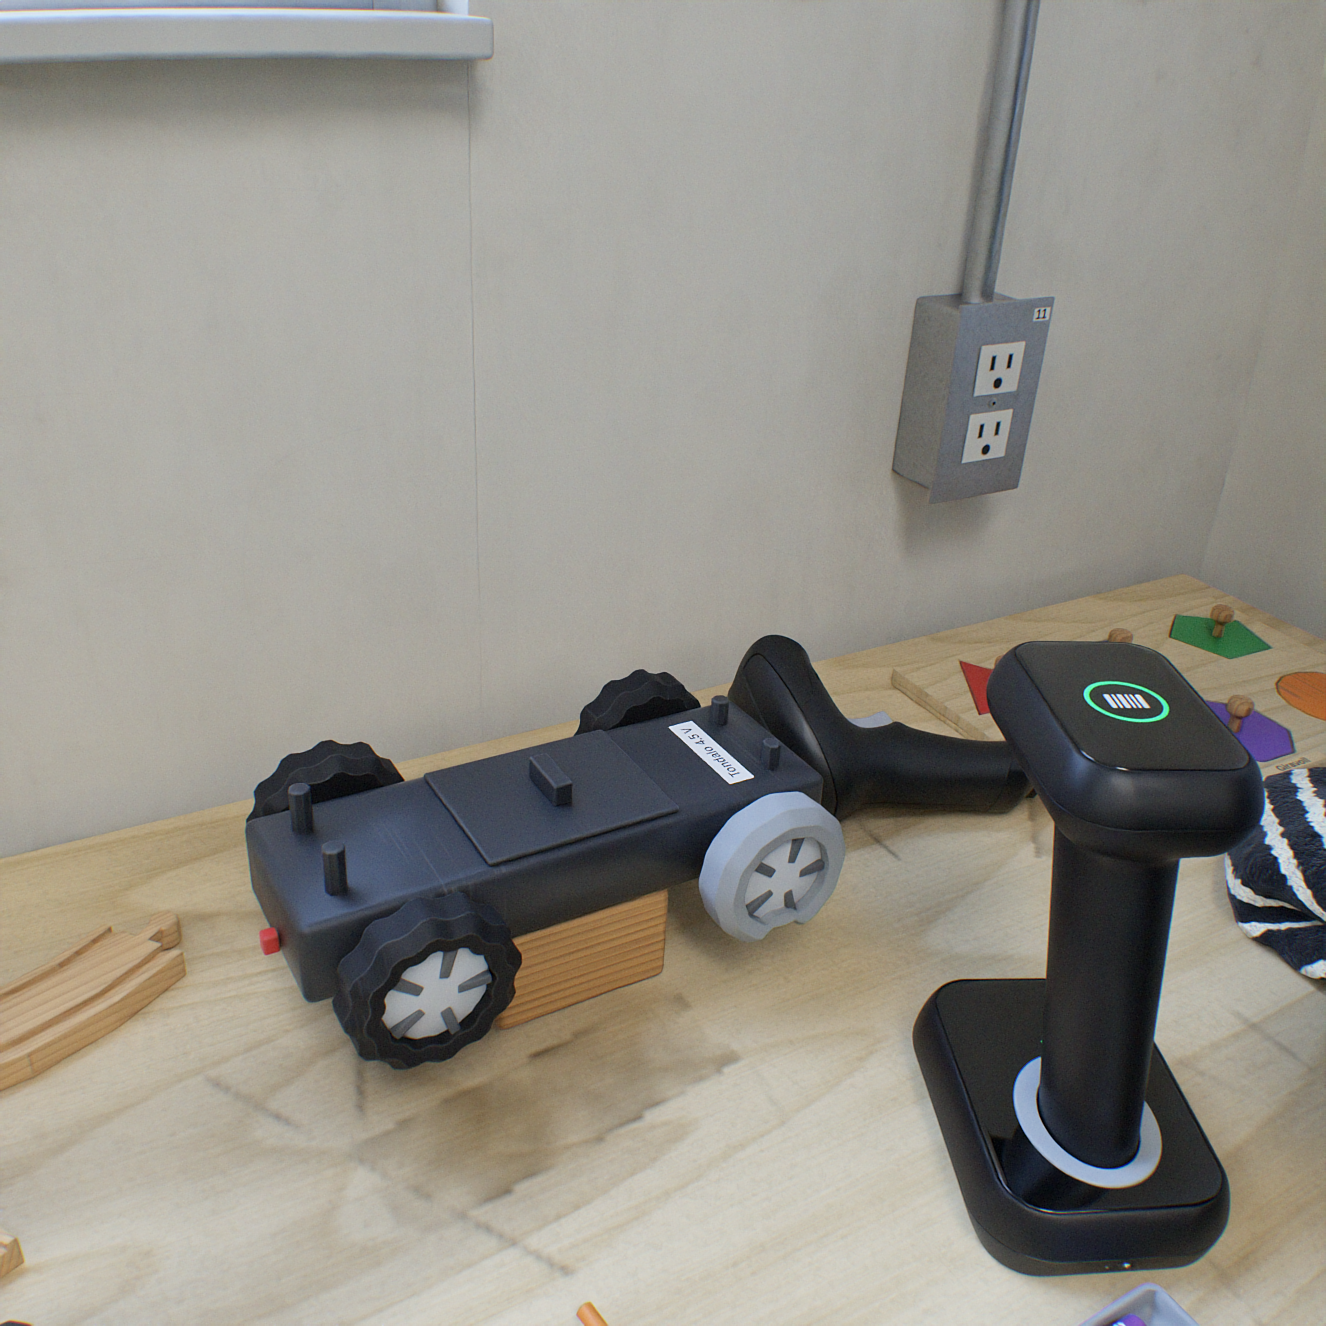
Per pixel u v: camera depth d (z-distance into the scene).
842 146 0.671
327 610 0.635
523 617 0.696
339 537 0.622
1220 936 0.580
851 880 0.601
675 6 0.593
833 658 0.800
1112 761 0.383
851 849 0.623
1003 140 0.689
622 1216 0.432
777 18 0.621
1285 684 0.778
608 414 0.668
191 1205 0.426
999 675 0.442
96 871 0.577
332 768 0.506
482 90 0.565
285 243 0.551
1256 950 0.573
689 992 0.529
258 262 0.549
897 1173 0.454
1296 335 0.891
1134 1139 0.426
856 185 0.686
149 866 0.583
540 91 0.579
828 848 0.508
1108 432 0.875
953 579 0.860
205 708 0.625
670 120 0.616
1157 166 0.792
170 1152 0.444
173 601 0.594
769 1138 0.465
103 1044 0.486
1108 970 0.410
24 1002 0.486
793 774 0.532
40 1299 0.389
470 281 0.600
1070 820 0.386
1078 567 0.921
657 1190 0.442
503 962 0.443
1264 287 0.893
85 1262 0.403
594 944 0.508
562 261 0.619
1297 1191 0.454
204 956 0.533
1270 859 0.567
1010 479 0.778
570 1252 0.419
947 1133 0.450
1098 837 0.382
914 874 0.608
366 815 0.490
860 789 0.615
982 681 0.760
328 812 0.491
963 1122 0.444
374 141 0.552
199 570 0.594
